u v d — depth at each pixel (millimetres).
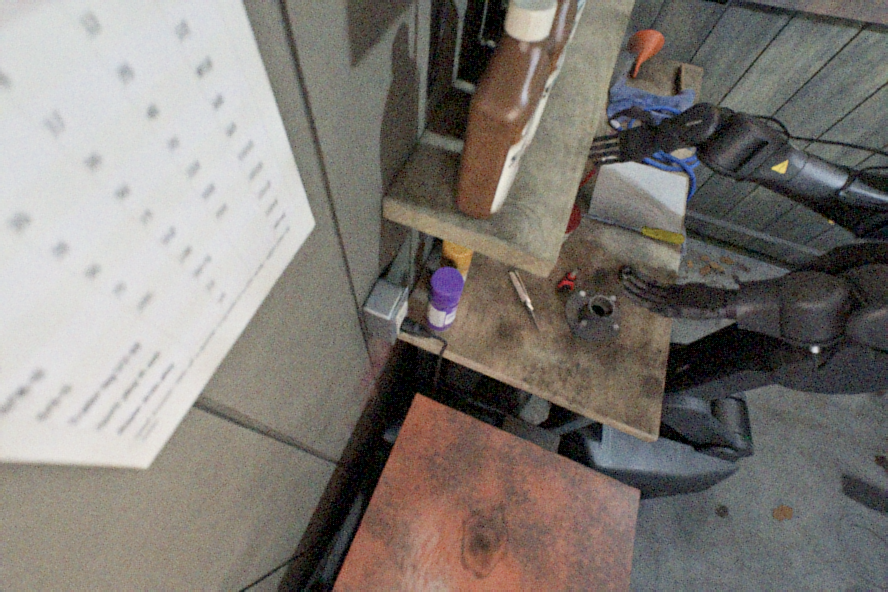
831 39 1324
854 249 699
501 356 895
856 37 1303
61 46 134
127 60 153
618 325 900
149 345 218
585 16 740
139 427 235
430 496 780
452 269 771
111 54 148
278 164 268
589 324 893
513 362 890
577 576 729
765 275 2110
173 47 168
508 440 837
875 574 1506
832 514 1587
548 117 599
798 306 567
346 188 397
